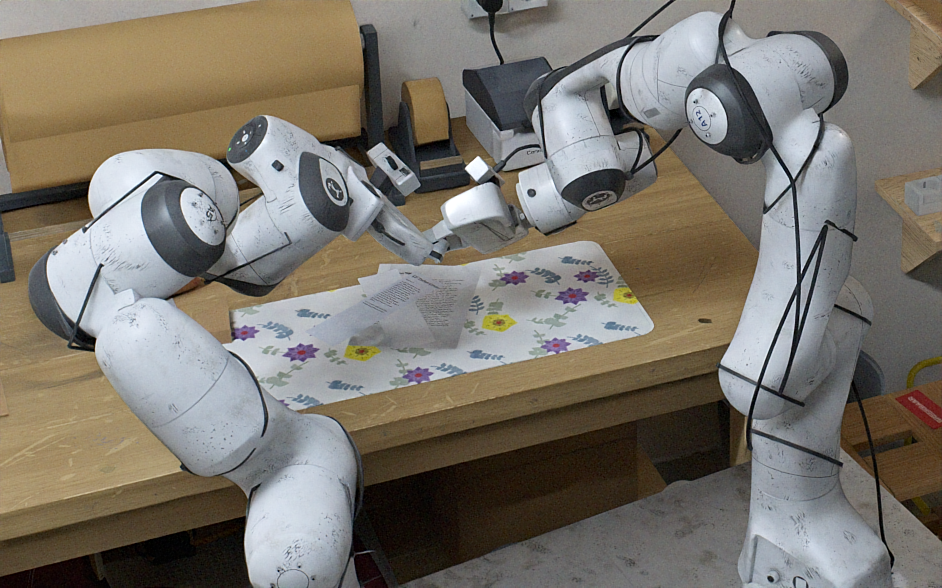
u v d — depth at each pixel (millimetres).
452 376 3049
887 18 4012
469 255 3334
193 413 2365
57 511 2811
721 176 4003
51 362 3076
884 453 3622
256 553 2380
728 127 2610
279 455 2473
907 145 4143
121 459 2879
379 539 3674
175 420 2364
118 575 3592
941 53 3941
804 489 2822
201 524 2950
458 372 3055
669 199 3492
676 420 4179
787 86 2646
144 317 2350
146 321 2347
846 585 2817
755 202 4055
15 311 3189
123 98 3254
